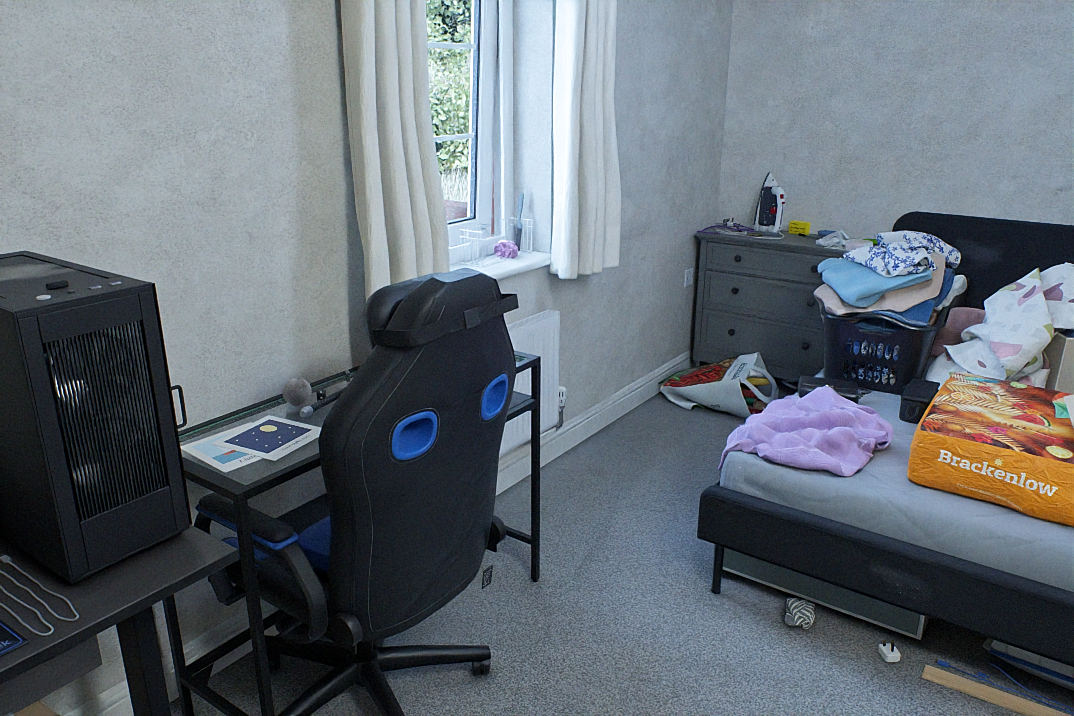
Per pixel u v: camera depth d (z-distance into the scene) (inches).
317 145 83.86
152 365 51.81
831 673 86.07
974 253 139.32
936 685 84.43
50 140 63.34
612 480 126.53
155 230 71.62
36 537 51.66
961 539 80.13
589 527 113.48
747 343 158.70
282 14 77.61
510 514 116.75
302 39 79.93
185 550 54.97
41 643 46.02
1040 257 133.87
